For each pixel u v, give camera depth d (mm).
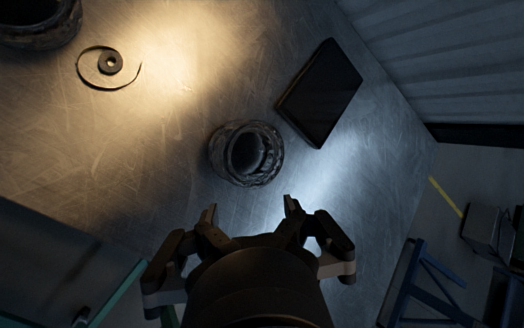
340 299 676
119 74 422
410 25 662
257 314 99
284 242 177
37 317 1021
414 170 871
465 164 3016
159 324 1253
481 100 726
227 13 525
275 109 581
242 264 127
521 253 3465
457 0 554
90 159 399
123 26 427
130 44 431
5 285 975
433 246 2602
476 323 1710
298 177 611
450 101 791
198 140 488
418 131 890
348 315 690
